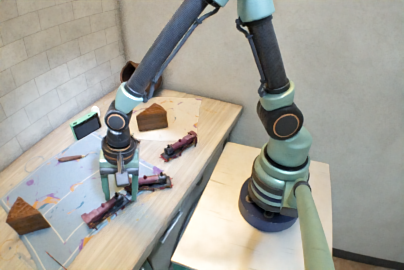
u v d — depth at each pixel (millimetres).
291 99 369
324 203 601
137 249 439
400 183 779
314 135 865
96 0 766
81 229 462
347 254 1170
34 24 565
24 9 508
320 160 915
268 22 298
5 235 407
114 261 410
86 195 545
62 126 800
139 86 342
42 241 418
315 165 730
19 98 603
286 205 410
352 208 972
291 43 710
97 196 545
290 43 712
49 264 376
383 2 489
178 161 663
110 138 389
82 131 728
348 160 851
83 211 504
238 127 1007
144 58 324
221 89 935
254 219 531
